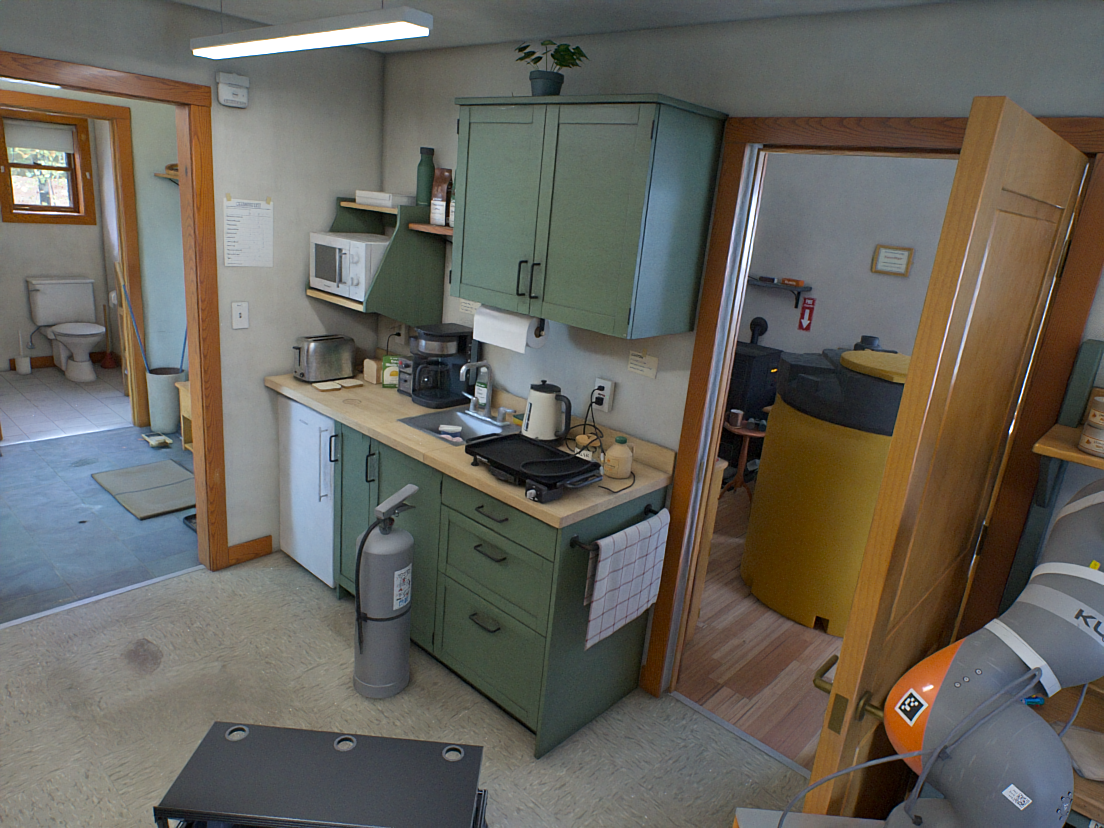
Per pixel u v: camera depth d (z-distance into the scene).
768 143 2.174
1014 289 1.457
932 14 1.852
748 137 2.212
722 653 3.132
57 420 5.070
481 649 2.570
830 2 1.919
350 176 3.385
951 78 1.845
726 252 2.321
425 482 2.647
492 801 2.260
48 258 6.075
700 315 2.419
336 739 2.008
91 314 6.231
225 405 3.228
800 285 5.253
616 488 2.420
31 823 2.038
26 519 3.690
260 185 3.089
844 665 1.345
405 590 2.593
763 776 2.466
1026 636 1.011
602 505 2.313
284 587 3.309
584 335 2.796
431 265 3.231
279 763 1.911
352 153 3.363
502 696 2.520
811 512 3.292
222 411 3.209
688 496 2.562
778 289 5.489
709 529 3.030
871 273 5.017
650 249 2.157
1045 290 1.709
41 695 2.517
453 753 2.436
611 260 2.193
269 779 1.858
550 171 2.294
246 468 3.382
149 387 4.925
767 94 2.171
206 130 2.860
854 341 5.165
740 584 3.730
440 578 2.664
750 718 2.744
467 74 3.011
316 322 3.452
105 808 2.107
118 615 2.993
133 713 2.476
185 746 2.358
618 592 2.365
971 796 0.953
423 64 3.185
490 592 2.478
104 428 4.998
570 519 2.202
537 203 2.352
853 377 3.075
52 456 4.472
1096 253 1.687
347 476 3.013
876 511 1.262
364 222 3.460
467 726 2.564
